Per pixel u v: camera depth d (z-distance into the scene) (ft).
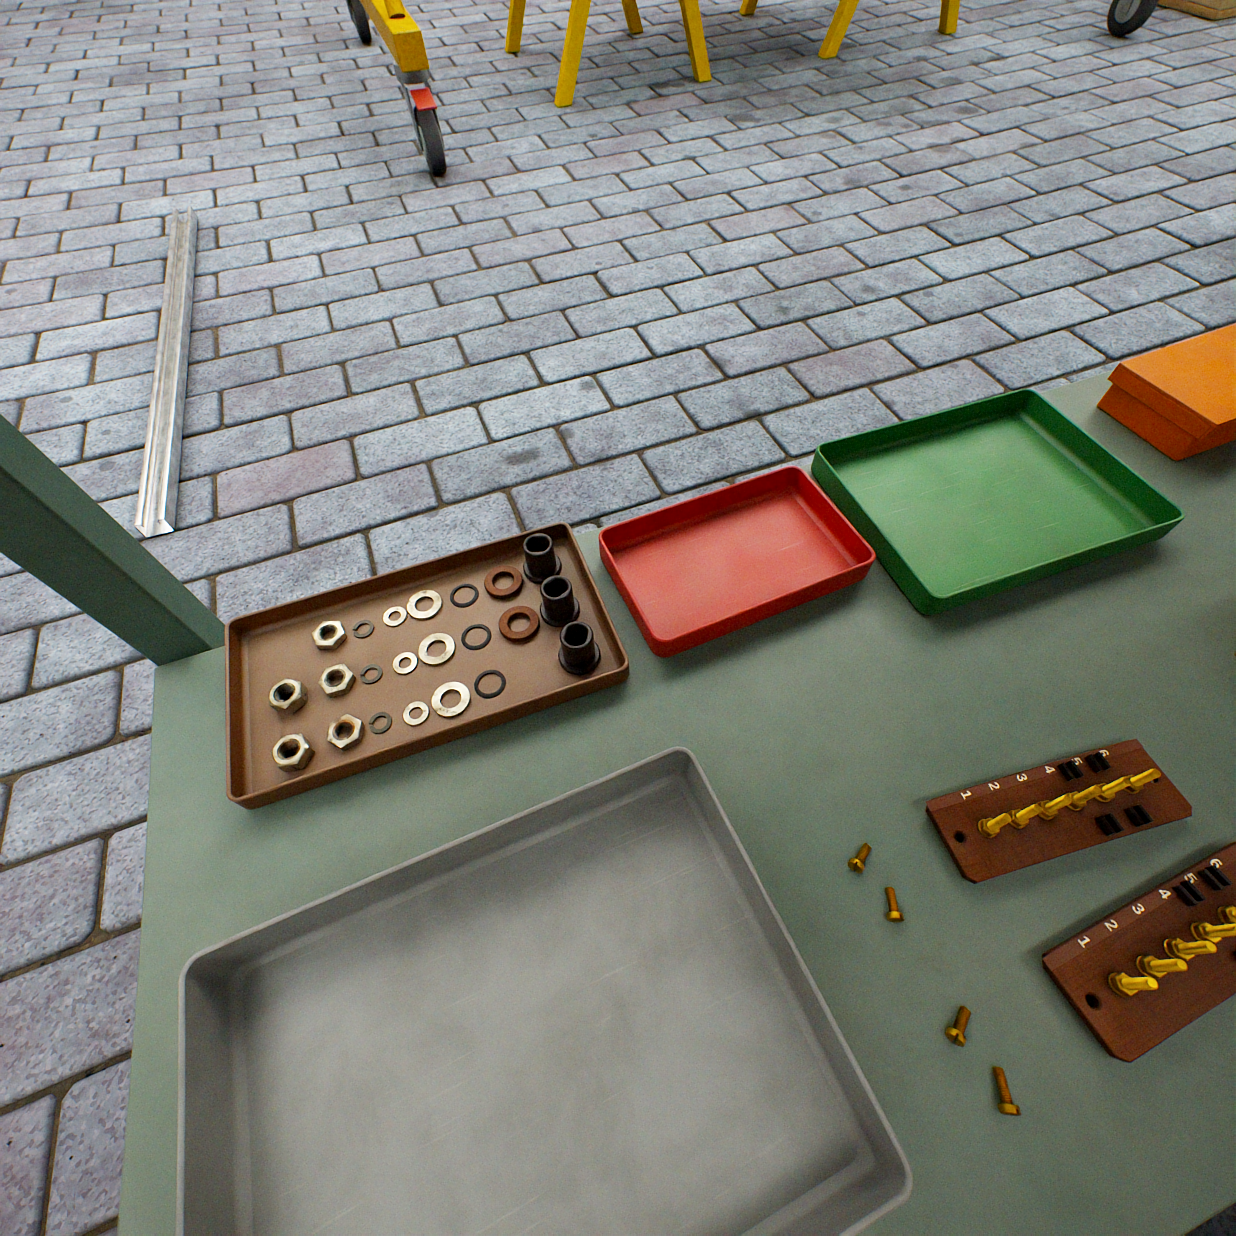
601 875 1.314
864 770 1.440
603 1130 1.079
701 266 3.925
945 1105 1.098
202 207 4.562
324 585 2.545
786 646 1.634
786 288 3.773
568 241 4.188
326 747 1.493
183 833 1.399
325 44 6.703
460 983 1.208
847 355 3.345
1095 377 2.236
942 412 2.003
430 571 1.758
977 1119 1.087
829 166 4.713
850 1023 1.166
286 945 1.248
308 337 3.605
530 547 1.728
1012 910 1.267
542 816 1.291
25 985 1.774
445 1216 1.026
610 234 4.200
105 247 4.242
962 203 4.308
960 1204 1.030
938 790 1.409
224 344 3.567
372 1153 1.072
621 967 1.216
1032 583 1.728
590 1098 1.104
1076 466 1.965
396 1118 1.096
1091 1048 1.140
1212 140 4.689
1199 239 3.902
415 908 1.286
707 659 1.618
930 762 1.446
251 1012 1.192
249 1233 1.023
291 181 4.788
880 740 1.480
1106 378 2.231
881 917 1.266
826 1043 1.098
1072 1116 1.088
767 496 1.920
